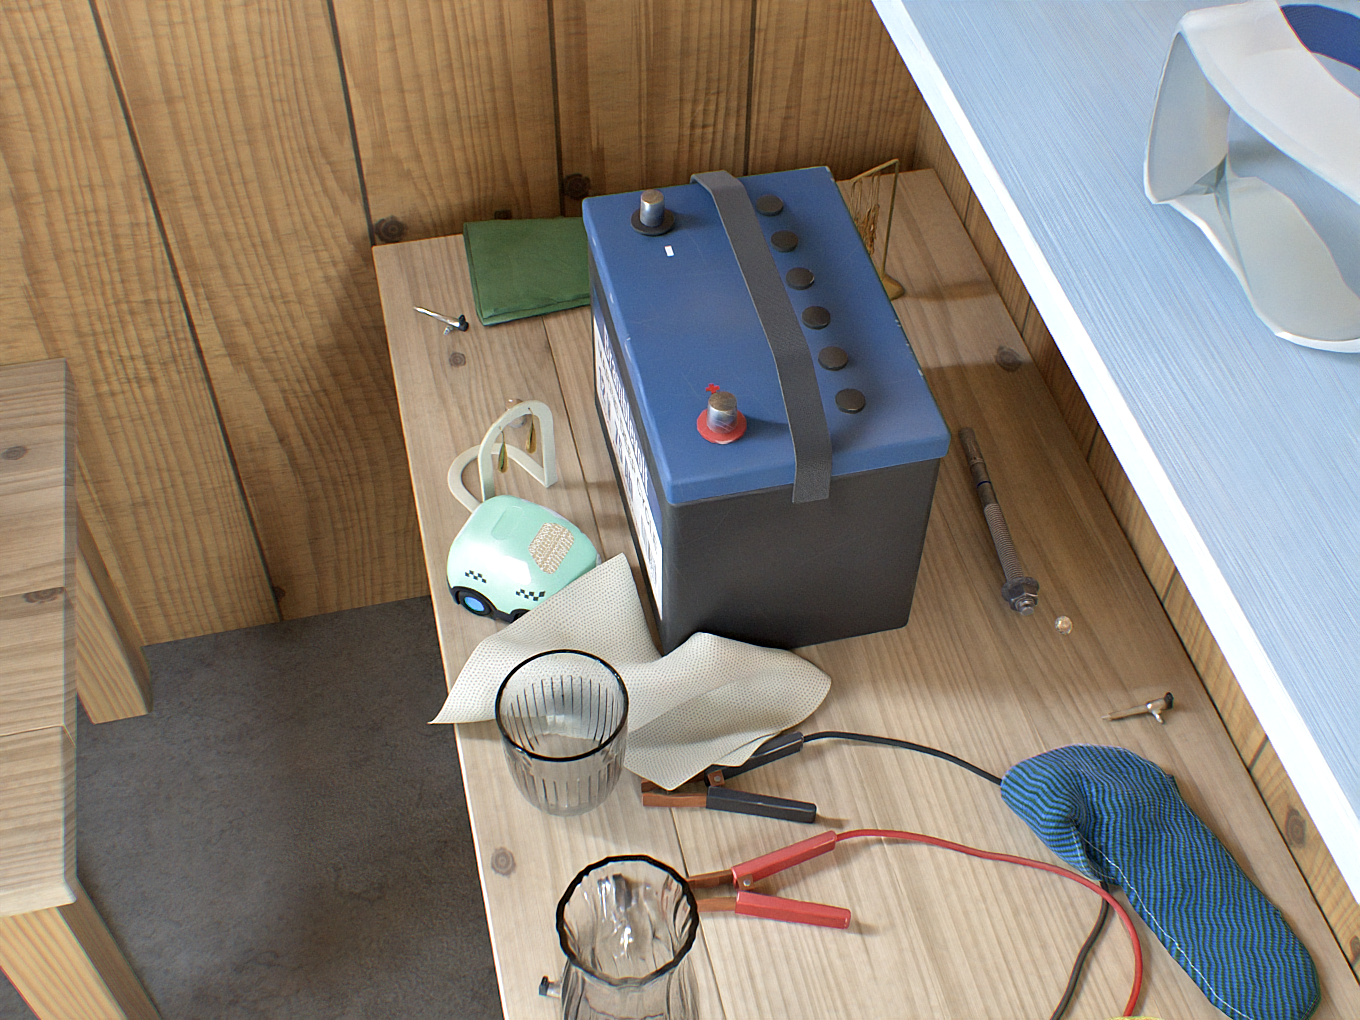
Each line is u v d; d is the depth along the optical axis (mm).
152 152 1302
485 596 1102
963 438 1238
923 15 706
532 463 1214
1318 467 545
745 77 1395
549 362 1286
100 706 1678
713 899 981
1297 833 1024
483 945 1562
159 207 1343
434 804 1657
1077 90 675
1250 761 1069
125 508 1599
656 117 1403
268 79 1279
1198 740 1085
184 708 1718
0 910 1125
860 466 975
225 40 1244
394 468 1654
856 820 1036
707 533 991
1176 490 535
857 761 1064
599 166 1428
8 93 1231
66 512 1329
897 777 1057
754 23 1355
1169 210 628
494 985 1536
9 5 1179
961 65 683
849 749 1069
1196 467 542
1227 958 976
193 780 1663
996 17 707
